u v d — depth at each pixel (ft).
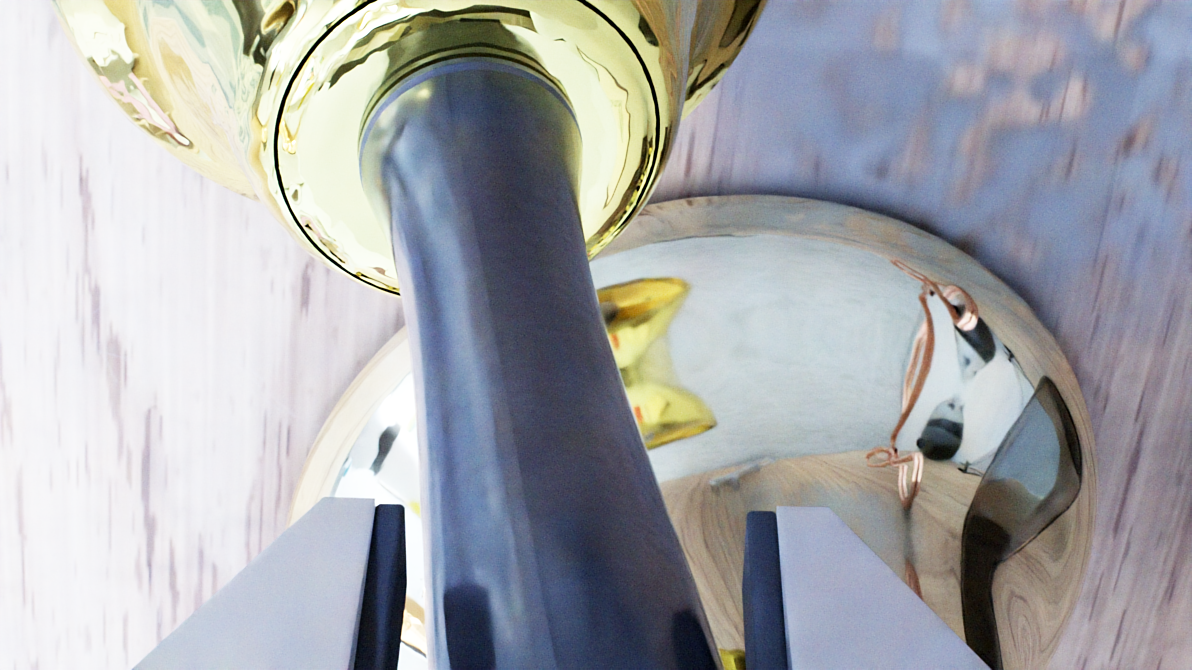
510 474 0.585
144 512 1.170
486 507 0.579
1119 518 1.282
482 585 0.559
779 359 1.094
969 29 1.109
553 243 0.672
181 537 1.181
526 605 0.547
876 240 1.127
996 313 1.151
